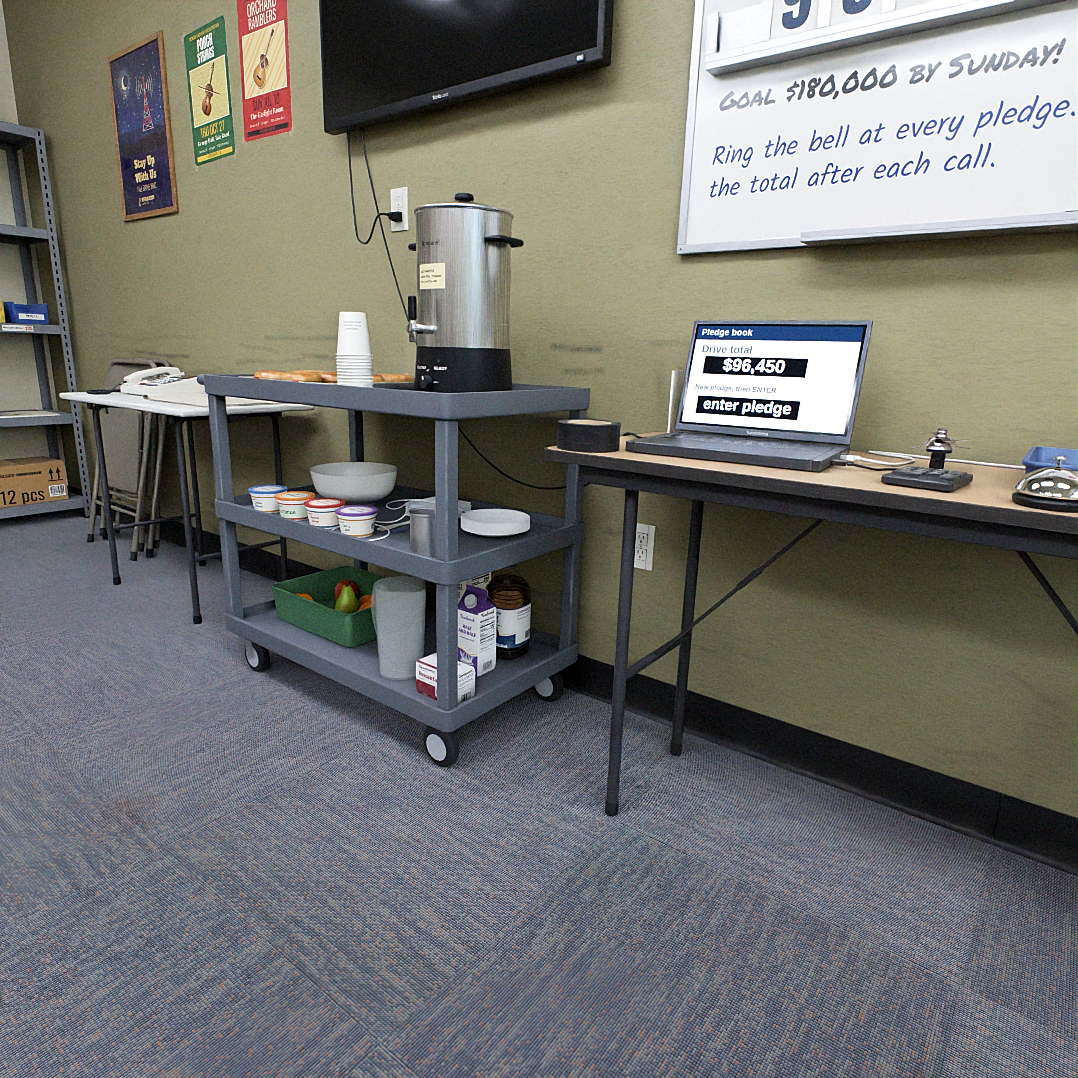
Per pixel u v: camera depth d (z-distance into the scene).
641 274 1.620
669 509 1.688
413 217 2.016
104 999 0.999
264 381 1.657
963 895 1.243
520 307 1.845
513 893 1.220
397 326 2.137
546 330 1.809
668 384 1.630
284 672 2.021
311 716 1.785
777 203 1.399
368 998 1.014
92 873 1.236
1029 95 1.134
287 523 1.707
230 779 1.516
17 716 1.742
